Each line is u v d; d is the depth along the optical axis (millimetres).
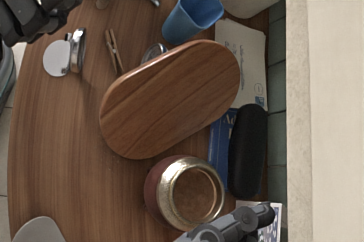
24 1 114
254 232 218
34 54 287
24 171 271
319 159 157
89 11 351
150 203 327
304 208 187
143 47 420
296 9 210
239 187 464
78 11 337
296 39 207
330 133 153
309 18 171
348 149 145
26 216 264
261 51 575
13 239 224
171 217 317
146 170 407
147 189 332
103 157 363
